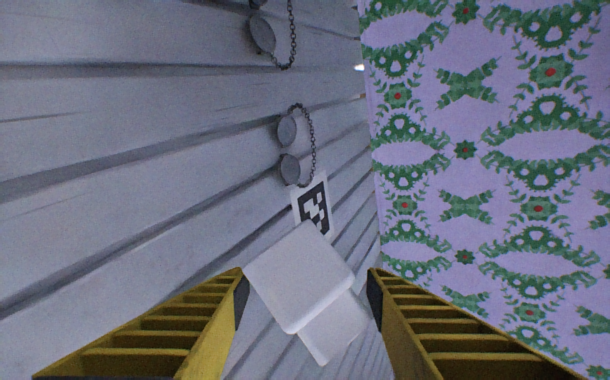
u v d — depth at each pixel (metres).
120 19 0.172
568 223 0.489
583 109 0.431
